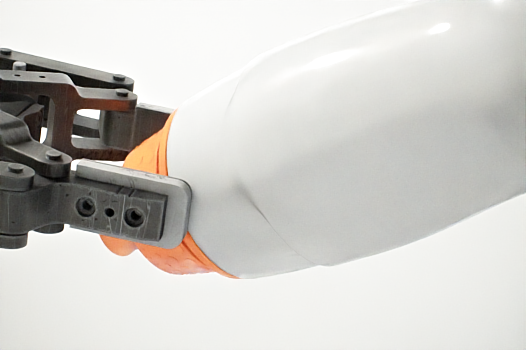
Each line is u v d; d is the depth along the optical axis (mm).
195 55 1285
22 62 586
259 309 1342
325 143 462
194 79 1292
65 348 1434
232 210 487
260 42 1259
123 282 1386
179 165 497
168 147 503
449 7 455
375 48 461
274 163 472
